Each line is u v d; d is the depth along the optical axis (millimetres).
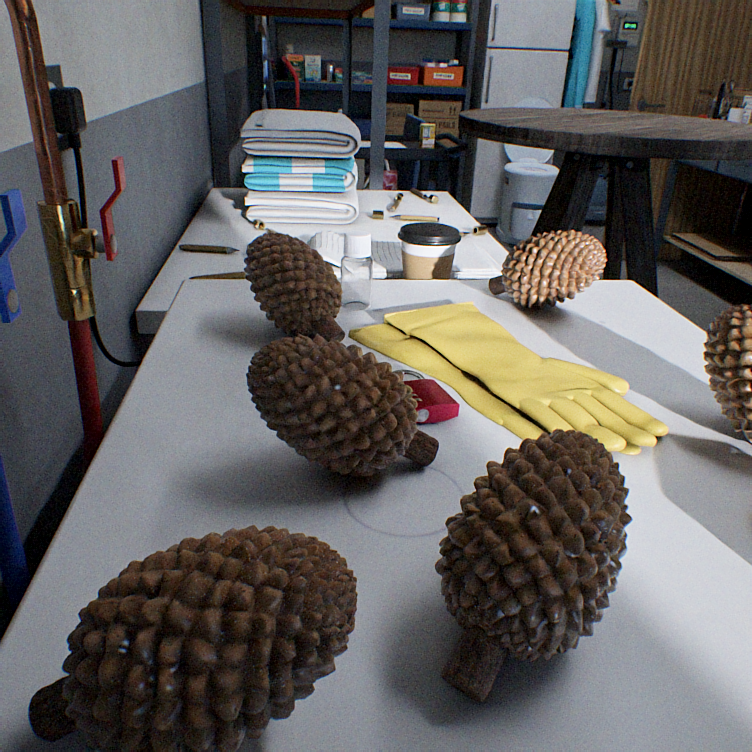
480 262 1053
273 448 477
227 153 1698
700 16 3809
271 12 2718
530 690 303
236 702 227
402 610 343
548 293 720
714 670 317
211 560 241
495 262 1077
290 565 241
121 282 849
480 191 4990
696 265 4414
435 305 759
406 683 304
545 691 303
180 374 578
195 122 1456
